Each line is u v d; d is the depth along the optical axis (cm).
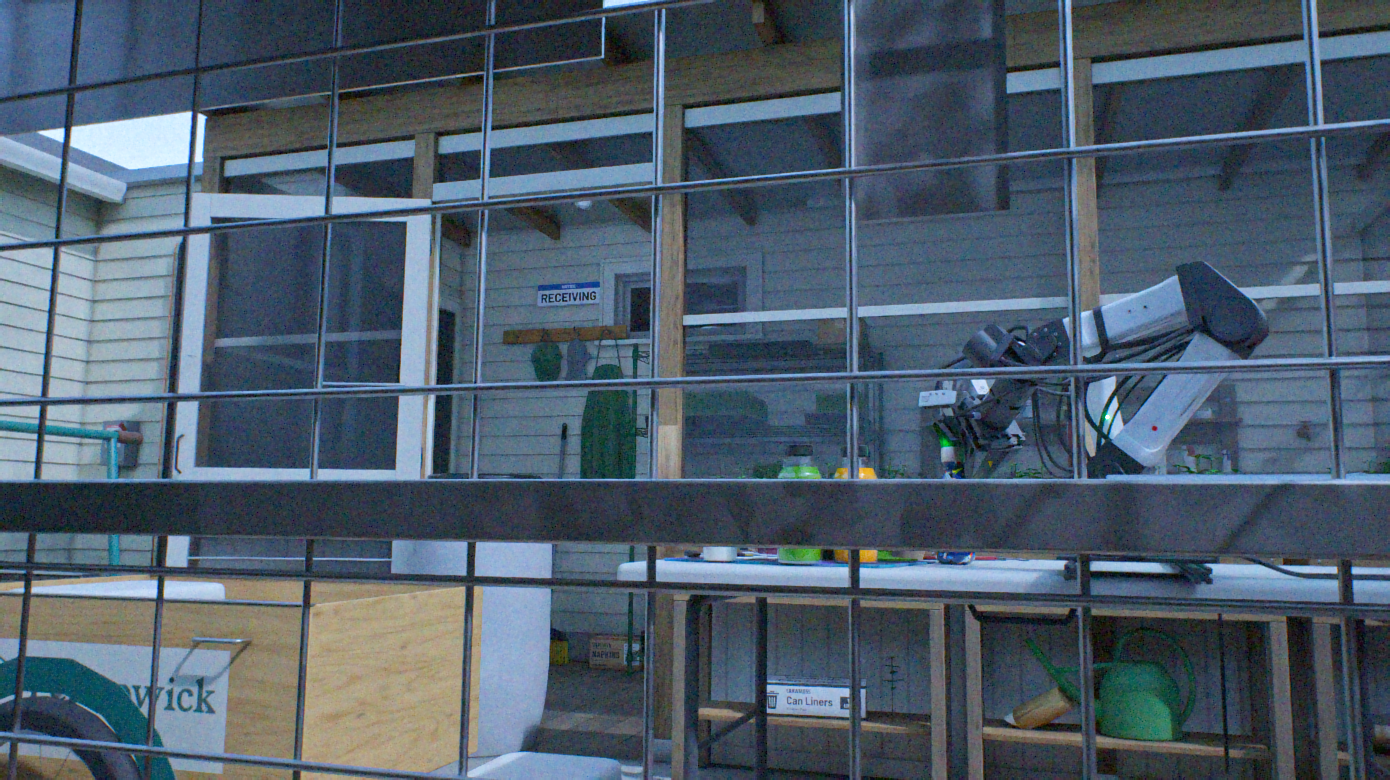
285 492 42.0
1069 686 297.3
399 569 381.4
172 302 559.4
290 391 43.5
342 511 41.1
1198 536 31.9
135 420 556.7
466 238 641.7
